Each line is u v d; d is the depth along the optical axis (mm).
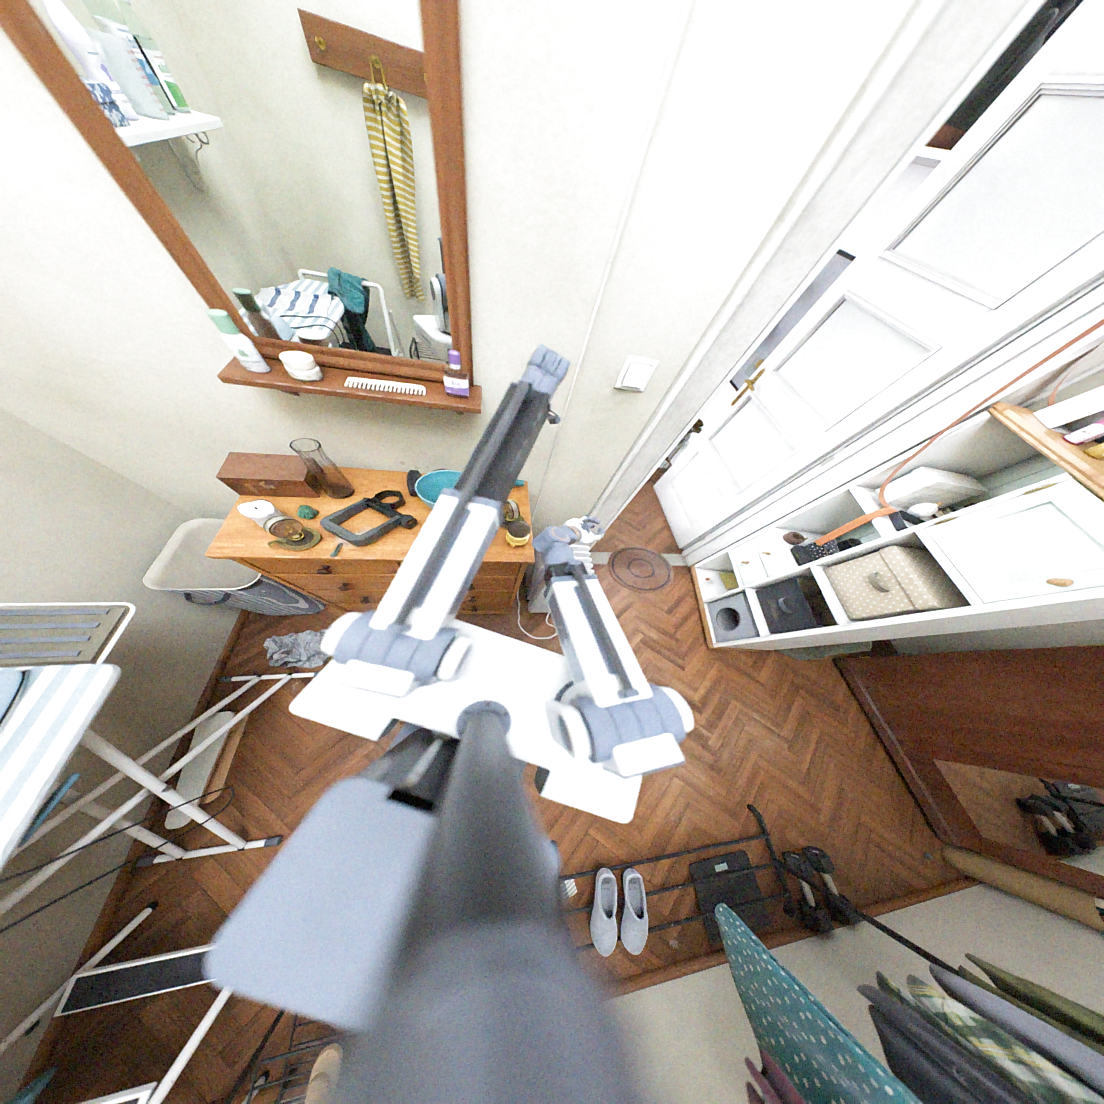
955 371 938
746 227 496
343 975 206
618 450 985
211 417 779
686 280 560
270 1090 827
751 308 599
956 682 1432
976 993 604
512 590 1242
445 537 372
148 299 540
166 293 534
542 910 72
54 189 419
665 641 1810
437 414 810
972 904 1300
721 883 1240
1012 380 800
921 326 992
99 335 589
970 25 339
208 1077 829
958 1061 500
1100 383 841
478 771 171
